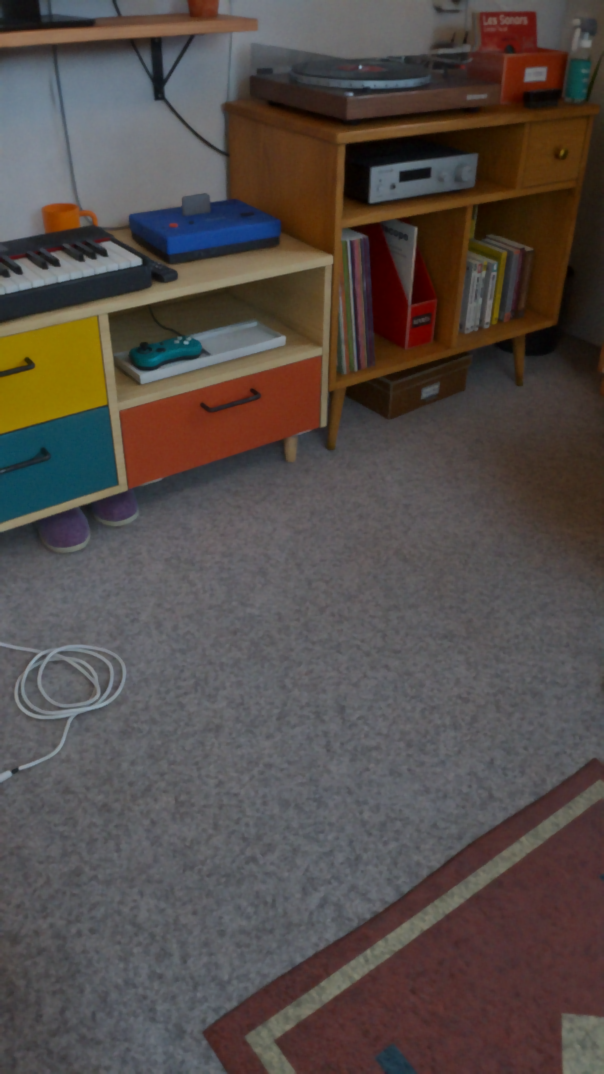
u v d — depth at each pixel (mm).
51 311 1505
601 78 2347
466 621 1612
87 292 1522
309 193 1776
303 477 2014
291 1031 1001
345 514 1893
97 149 1835
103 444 1686
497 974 1060
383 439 2165
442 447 2138
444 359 2299
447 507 1922
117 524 1831
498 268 2171
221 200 2065
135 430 1713
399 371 2233
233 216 1792
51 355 1531
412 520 1878
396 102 1691
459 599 1664
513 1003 1030
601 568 1749
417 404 2291
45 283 1478
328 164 1693
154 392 1695
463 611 1635
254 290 2044
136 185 1925
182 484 1982
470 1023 1010
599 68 2342
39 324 1484
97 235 1651
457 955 1080
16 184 1775
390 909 1132
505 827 1238
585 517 1898
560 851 1206
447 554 1780
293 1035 997
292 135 1758
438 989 1044
